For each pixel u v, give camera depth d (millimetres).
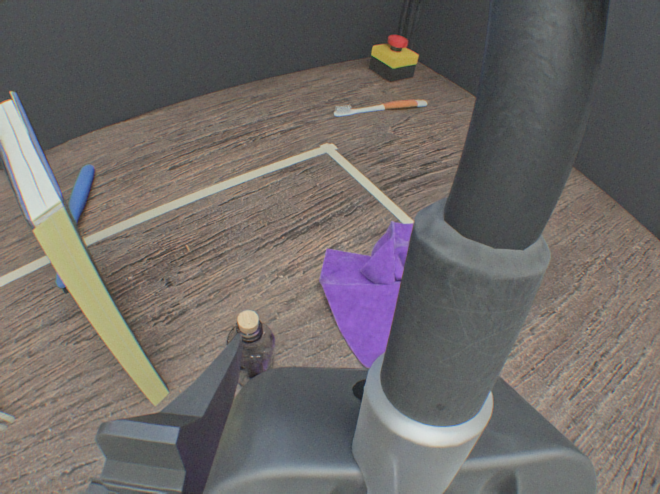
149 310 391
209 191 512
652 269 520
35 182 184
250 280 431
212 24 582
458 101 759
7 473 263
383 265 420
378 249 447
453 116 714
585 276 492
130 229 457
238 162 557
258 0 598
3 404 299
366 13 748
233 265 441
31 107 478
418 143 638
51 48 444
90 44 479
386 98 725
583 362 405
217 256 447
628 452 335
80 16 441
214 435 148
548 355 408
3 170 501
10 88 439
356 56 819
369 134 638
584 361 406
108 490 111
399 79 780
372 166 583
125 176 516
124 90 566
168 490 109
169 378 349
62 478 271
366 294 404
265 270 442
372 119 669
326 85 733
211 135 593
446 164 610
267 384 53
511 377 387
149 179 516
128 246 440
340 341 396
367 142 622
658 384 391
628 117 538
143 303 396
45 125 512
